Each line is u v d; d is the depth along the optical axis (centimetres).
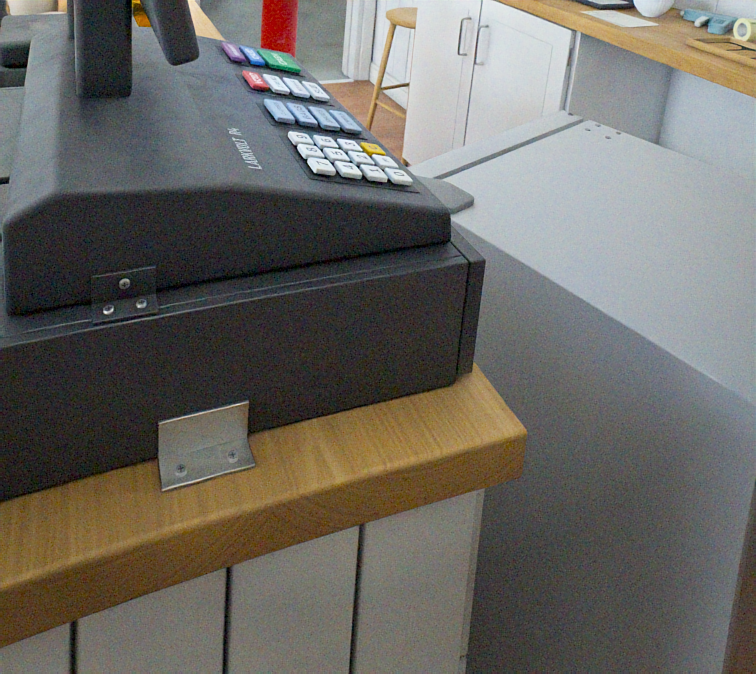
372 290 44.9
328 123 57.0
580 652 75.9
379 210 46.0
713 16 169.9
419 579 47.1
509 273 77.1
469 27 219.4
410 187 49.9
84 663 39.5
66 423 39.9
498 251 78.0
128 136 46.7
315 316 43.9
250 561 41.8
